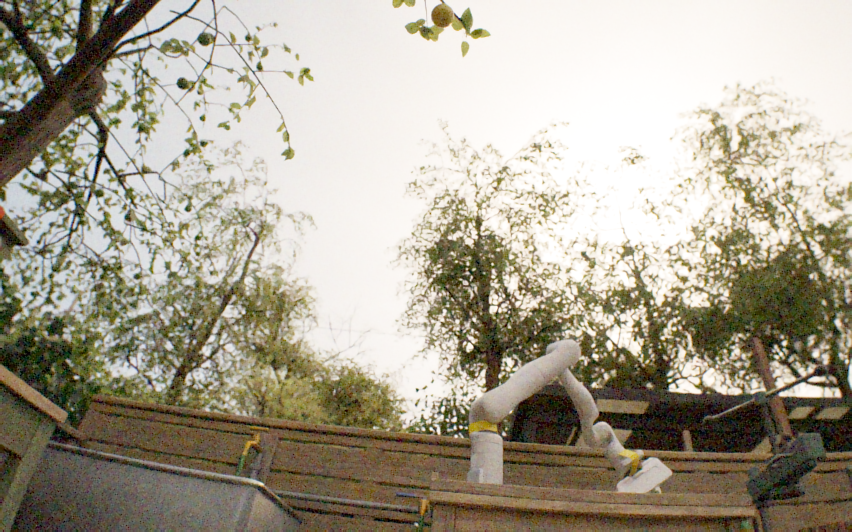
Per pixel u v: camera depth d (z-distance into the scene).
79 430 1.850
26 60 3.001
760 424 4.522
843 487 1.592
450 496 1.101
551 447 1.773
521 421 5.184
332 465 1.763
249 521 1.121
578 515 1.097
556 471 1.725
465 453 1.781
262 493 1.195
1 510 0.813
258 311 11.890
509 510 1.108
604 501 1.079
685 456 1.722
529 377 1.464
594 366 13.278
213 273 3.688
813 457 1.010
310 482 1.722
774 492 1.153
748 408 4.619
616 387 13.033
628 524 1.071
